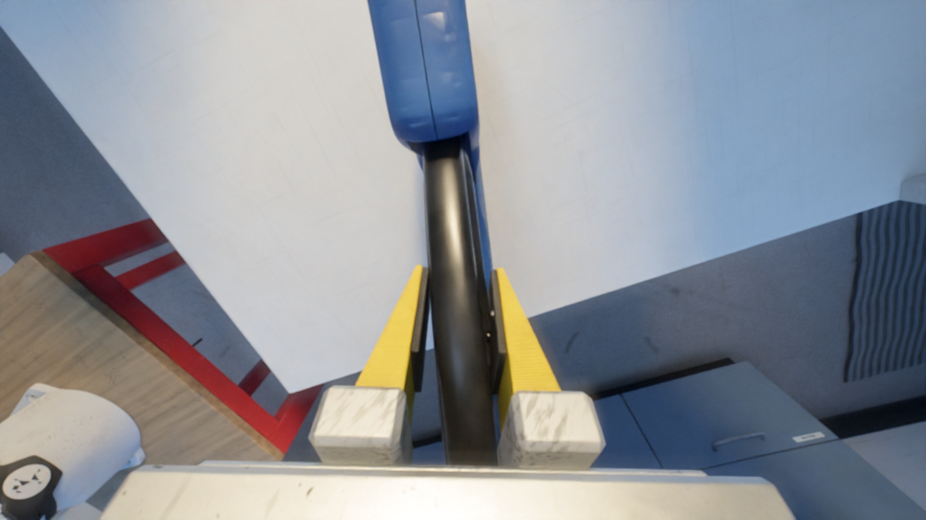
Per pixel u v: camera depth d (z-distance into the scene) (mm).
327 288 266
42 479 413
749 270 1216
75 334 447
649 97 206
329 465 63
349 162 226
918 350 1336
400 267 257
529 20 191
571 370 1421
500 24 192
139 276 825
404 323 85
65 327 443
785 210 233
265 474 50
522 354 79
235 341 1396
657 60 198
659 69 200
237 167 229
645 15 189
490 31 194
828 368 1389
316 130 218
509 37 195
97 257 461
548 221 239
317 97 210
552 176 227
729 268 1214
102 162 1106
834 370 1392
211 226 246
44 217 1189
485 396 88
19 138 1081
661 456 1078
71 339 451
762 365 1389
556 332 1344
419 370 86
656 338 1346
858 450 1361
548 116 212
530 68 201
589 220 239
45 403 466
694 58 197
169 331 498
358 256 254
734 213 234
